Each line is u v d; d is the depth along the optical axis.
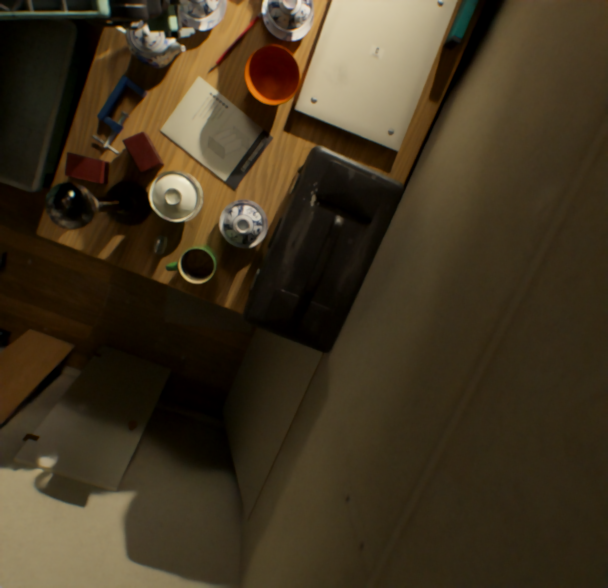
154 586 1.117
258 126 1.067
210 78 1.038
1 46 1.511
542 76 0.719
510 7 0.962
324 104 1.055
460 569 0.479
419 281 0.865
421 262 0.891
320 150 0.920
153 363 1.929
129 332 1.904
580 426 0.408
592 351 0.427
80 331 1.885
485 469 0.502
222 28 1.020
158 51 0.947
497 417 0.515
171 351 1.936
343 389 1.036
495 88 0.875
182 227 1.098
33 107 1.556
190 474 1.586
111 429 1.537
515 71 0.819
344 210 0.946
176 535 1.299
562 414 0.432
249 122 1.063
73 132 1.035
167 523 1.328
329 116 1.061
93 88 1.021
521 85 0.776
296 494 1.065
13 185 1.600
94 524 1.219
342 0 1.014
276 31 1.023
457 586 0.474
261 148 1.076
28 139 1.574
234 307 1.149
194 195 1.023
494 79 0.896
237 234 1.045
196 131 1.056
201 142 1.062
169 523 1.332
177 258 1.112
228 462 1.748
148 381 1.819
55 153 1.653
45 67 1.535
